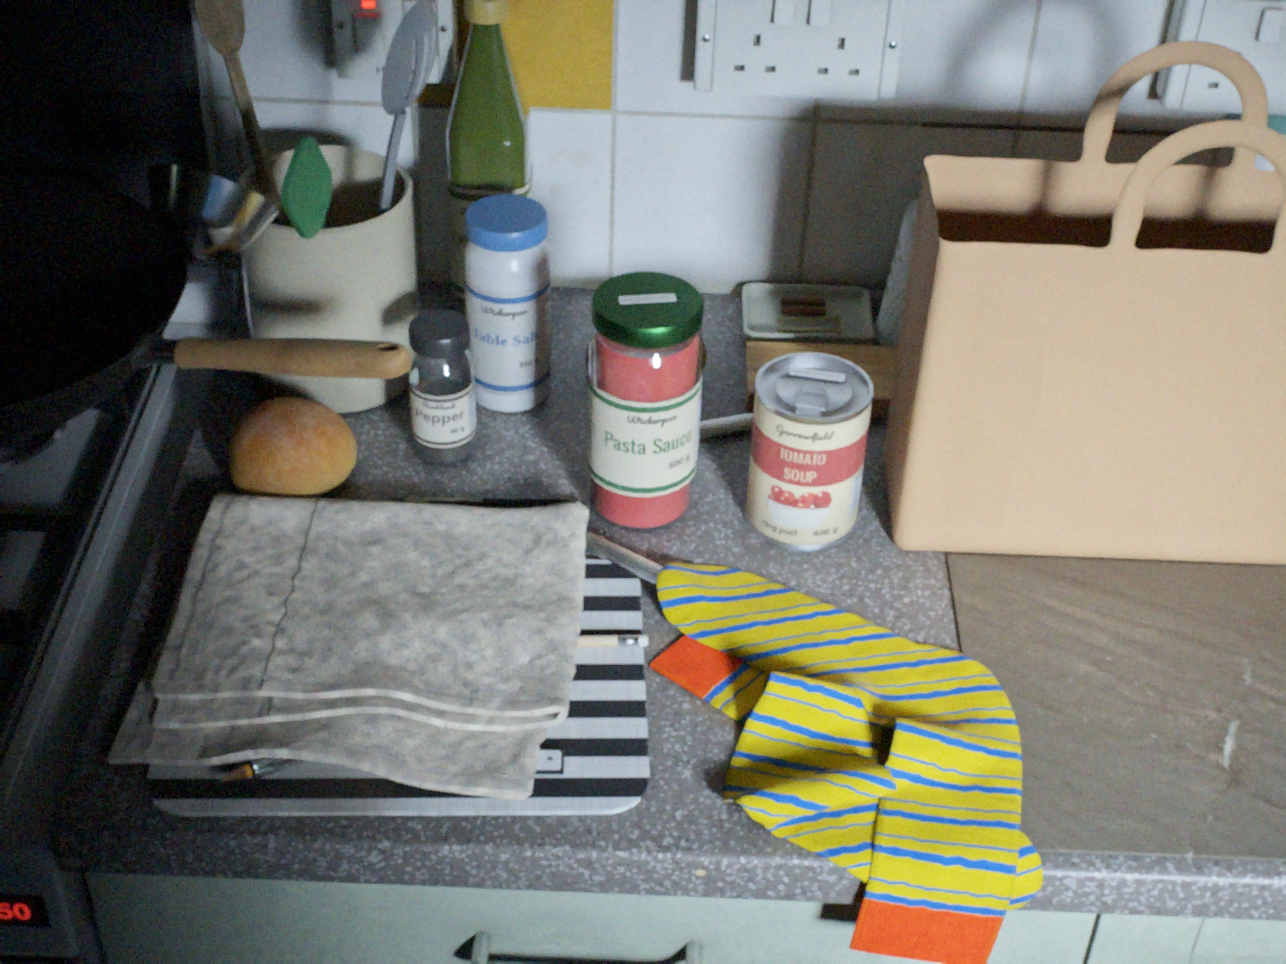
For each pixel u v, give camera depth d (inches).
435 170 56.93
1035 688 45.19
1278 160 41.85
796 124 55.57
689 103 55.26
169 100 55.75
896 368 50.19
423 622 45.14
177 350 48.03
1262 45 52.10
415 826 41.44
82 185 54.97
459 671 44.19
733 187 56.97
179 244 46.10
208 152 56.79
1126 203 42.65
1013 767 42.98
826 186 56.85
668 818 41.80
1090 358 45.35
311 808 41.59
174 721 42.93
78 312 54.49
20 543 50.22
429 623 45.12
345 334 51.71
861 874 40.86
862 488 51.40
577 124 55.80
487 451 52.31
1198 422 46.45
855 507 49.41
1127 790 42.64
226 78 55.23
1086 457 47.24
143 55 54.85
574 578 46.75
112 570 49.44
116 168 57.24
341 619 45.30
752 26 52.23
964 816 41.76
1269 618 47.40
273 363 46.71
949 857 40.86
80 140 56.68
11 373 53.36
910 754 42.63
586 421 53.54
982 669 45.52
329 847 41.13
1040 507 48.30
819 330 56.99
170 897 43.99
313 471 49.42
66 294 54.86
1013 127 55.38
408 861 41.33
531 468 51.75
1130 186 42.37
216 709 43.15
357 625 45.05
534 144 56.26
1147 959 44.27
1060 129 55.37
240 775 41.90
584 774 42.59
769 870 41.13
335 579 46.71
